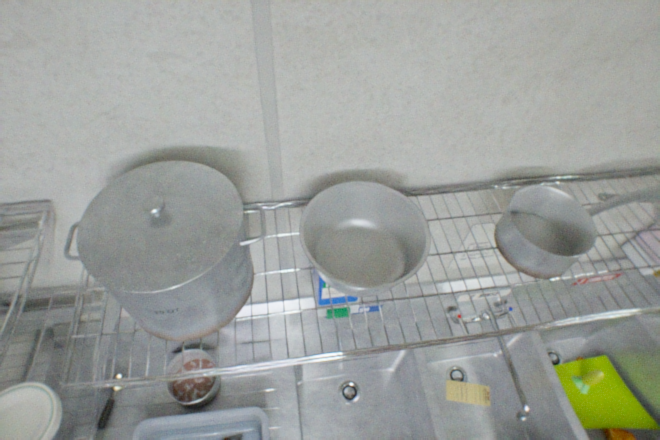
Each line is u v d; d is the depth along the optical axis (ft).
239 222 1.897
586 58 2.213
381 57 2.050
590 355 5.681
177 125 2.216
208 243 1.801
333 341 4.730
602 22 2.054
